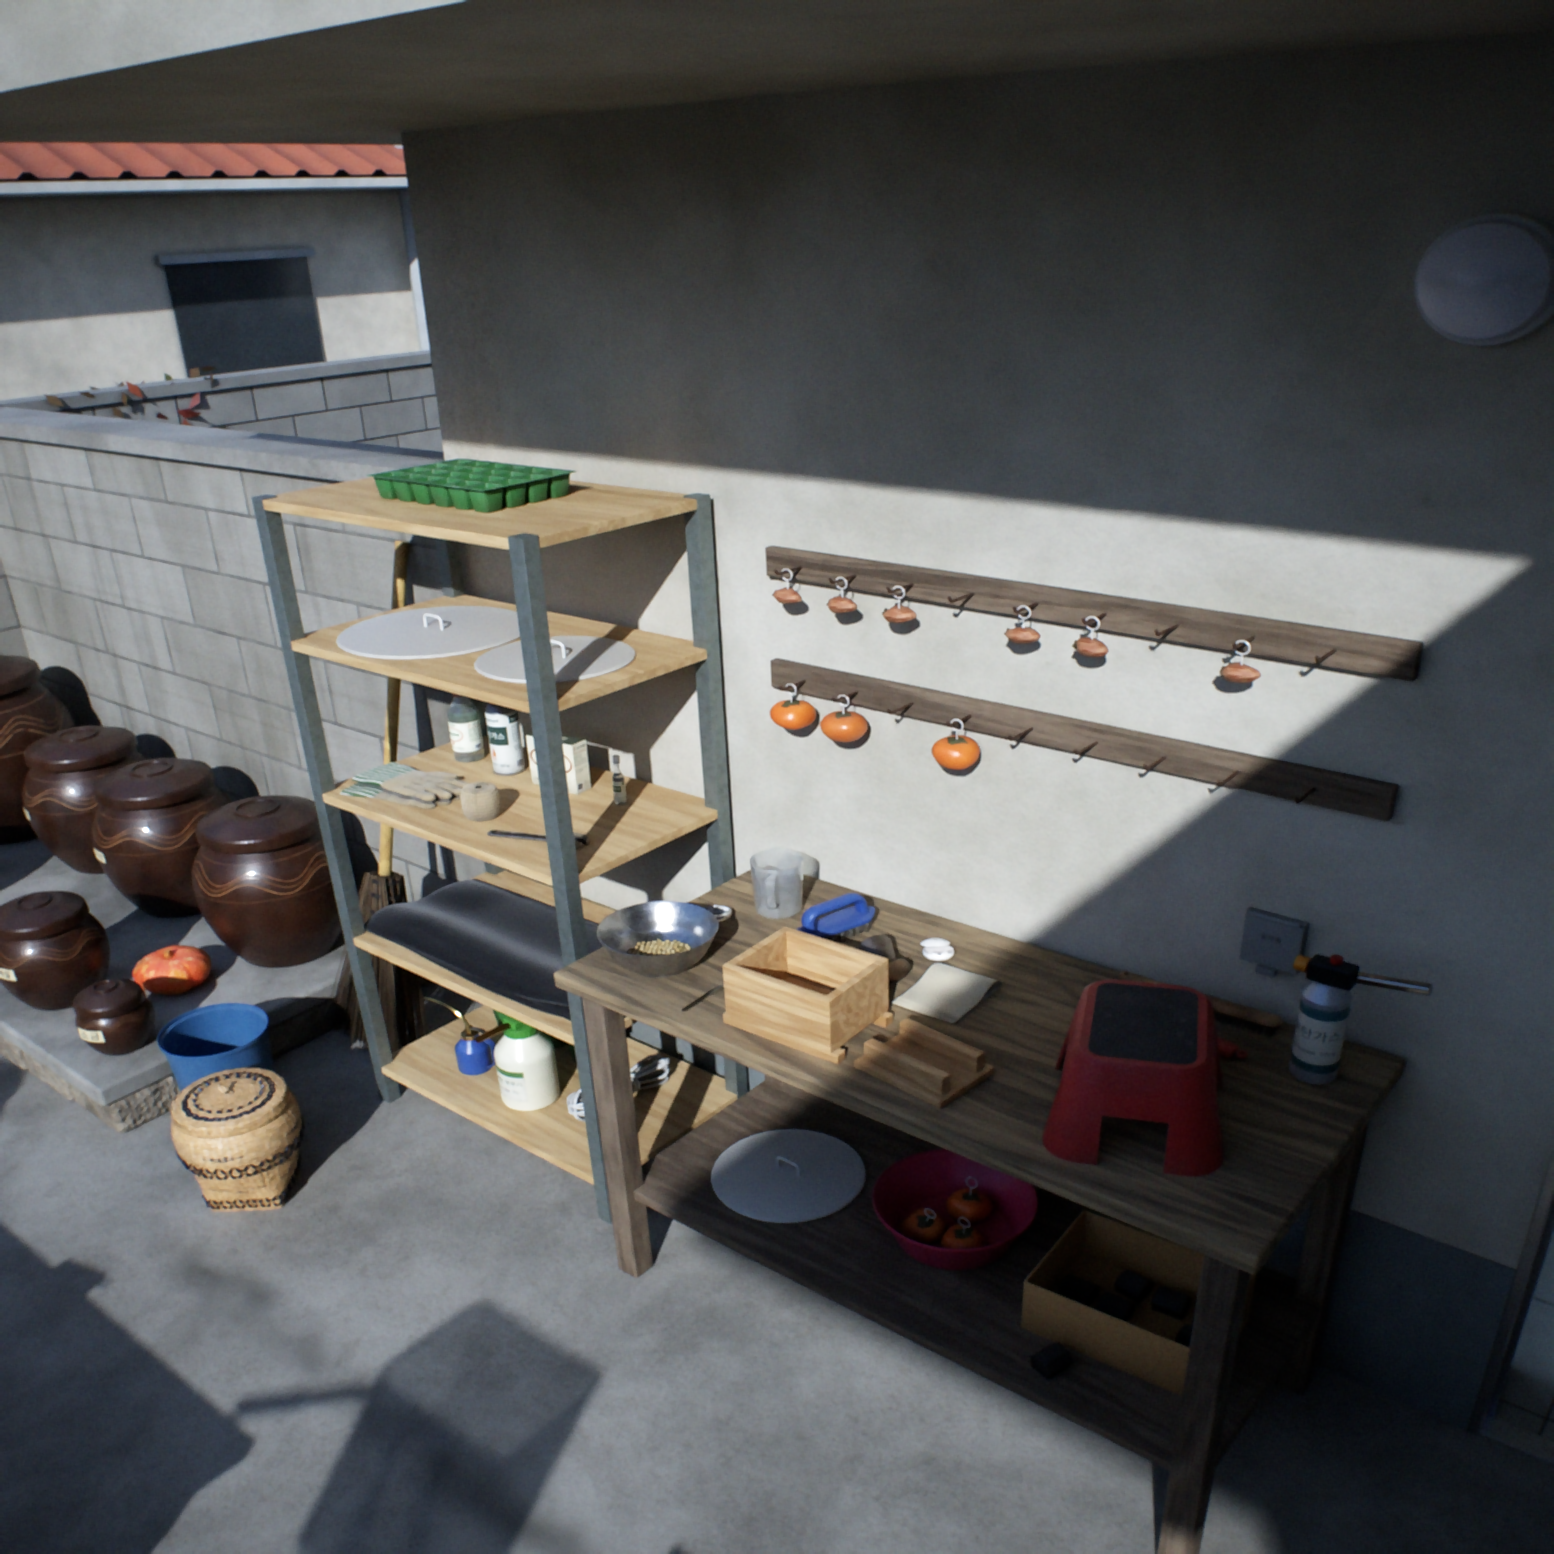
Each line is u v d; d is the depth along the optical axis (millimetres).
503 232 2619
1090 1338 2203
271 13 1319
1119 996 2009
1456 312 1629
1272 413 1880
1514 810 1886
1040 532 2171
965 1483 2259
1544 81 1542
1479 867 1946
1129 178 1872
